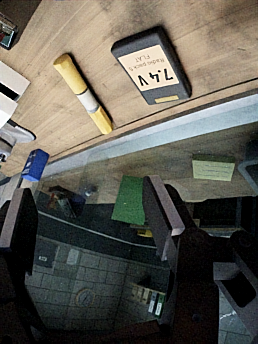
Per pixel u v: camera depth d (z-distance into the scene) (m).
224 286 0.074
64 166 0.553
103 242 3.012
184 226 0.078
